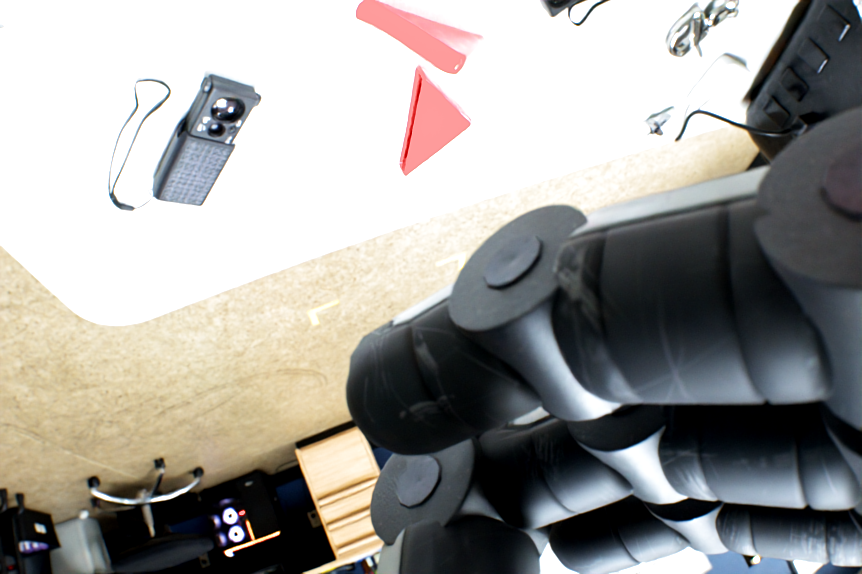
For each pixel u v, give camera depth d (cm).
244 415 237.3
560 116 47.8
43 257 33.5
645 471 7.5
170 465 252.3
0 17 19.3
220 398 211.0
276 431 274.7
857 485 5.2
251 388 215.9
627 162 191.3
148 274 41.0
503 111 43.9
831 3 40.8
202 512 329.9
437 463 9.2
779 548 7.6
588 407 6.6
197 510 330.2
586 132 51.8
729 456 6.3
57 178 29.0
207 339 168.9
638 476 7.7
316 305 182.3
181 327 156.2
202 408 211.5
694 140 199.0
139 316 44.9
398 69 35.3
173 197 33.0
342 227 48.1
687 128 59.7
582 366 5.6
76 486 223.7
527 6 34.8
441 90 36.8
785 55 49.3
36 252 32.7
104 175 30.9
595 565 9.9
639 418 7.4
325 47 31.1
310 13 28.6
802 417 5.6
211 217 39.2
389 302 204.6
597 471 7.8
